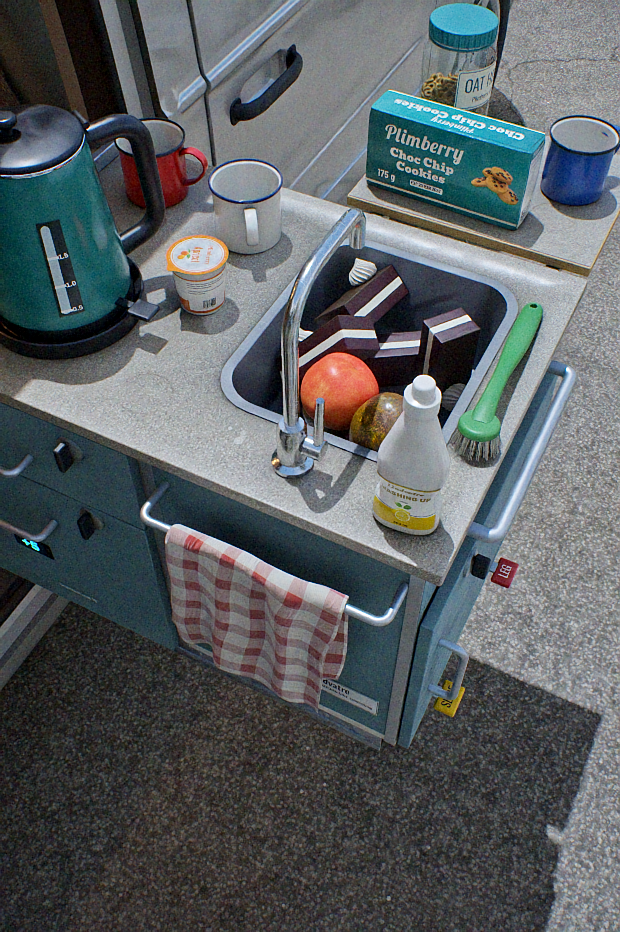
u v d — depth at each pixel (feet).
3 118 2.836
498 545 4.417
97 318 3.268
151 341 3.357
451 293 3.658
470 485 2.938
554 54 11.742
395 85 7.158
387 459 2.598
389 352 3.608
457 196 3.795
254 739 6.043
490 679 6.311
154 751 5.993
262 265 3.629
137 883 5.484
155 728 6.091
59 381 3.230
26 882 5.488
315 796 5.808
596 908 5.396
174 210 3.856
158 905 5.407
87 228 3.047
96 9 4.028
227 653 3.508
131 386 3.214
